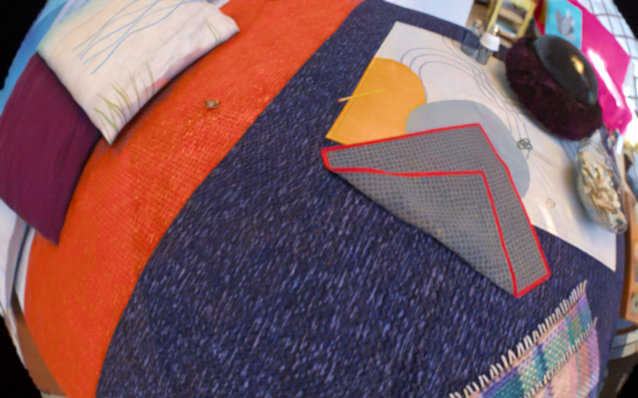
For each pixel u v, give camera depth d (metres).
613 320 0.254
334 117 0.436
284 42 0.570
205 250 0.342
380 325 0.303
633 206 0.544
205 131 0.440
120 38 0.340
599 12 1.017
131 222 0.369
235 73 0.512
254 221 0.361
